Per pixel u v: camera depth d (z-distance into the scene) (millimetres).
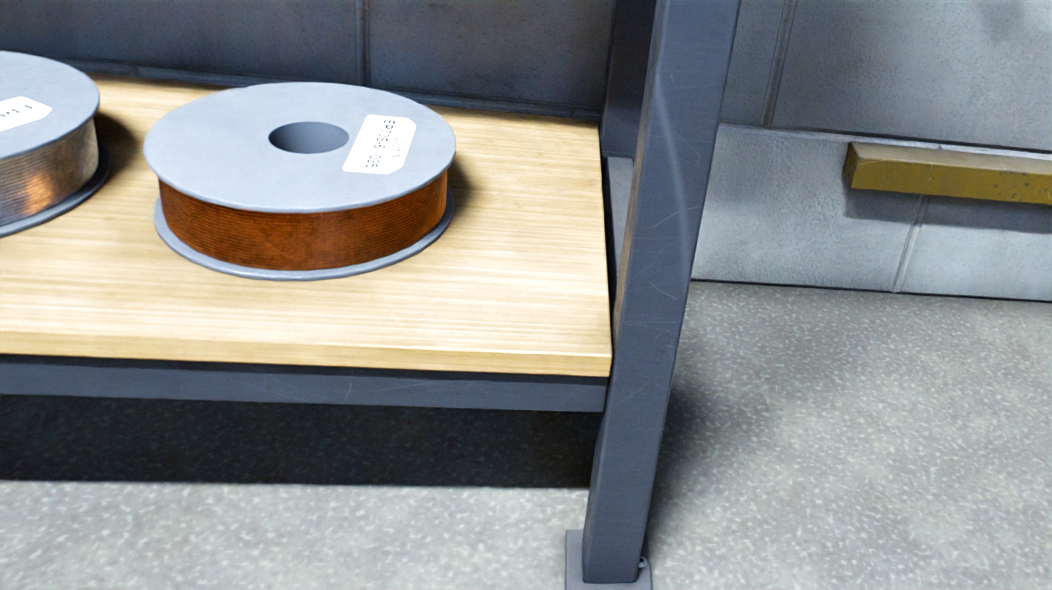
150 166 582
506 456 784
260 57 869
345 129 667
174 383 552
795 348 988
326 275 596
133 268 575
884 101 984
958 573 755
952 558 768
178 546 657
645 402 601
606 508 643
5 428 723
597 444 646
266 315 557
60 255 574
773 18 922
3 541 638
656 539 734
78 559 636
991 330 1084
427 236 654
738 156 993
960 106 1001
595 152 826
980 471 867
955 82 985
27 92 636
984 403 959
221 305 558
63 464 702
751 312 1034
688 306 1024
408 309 585
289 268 592
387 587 657
